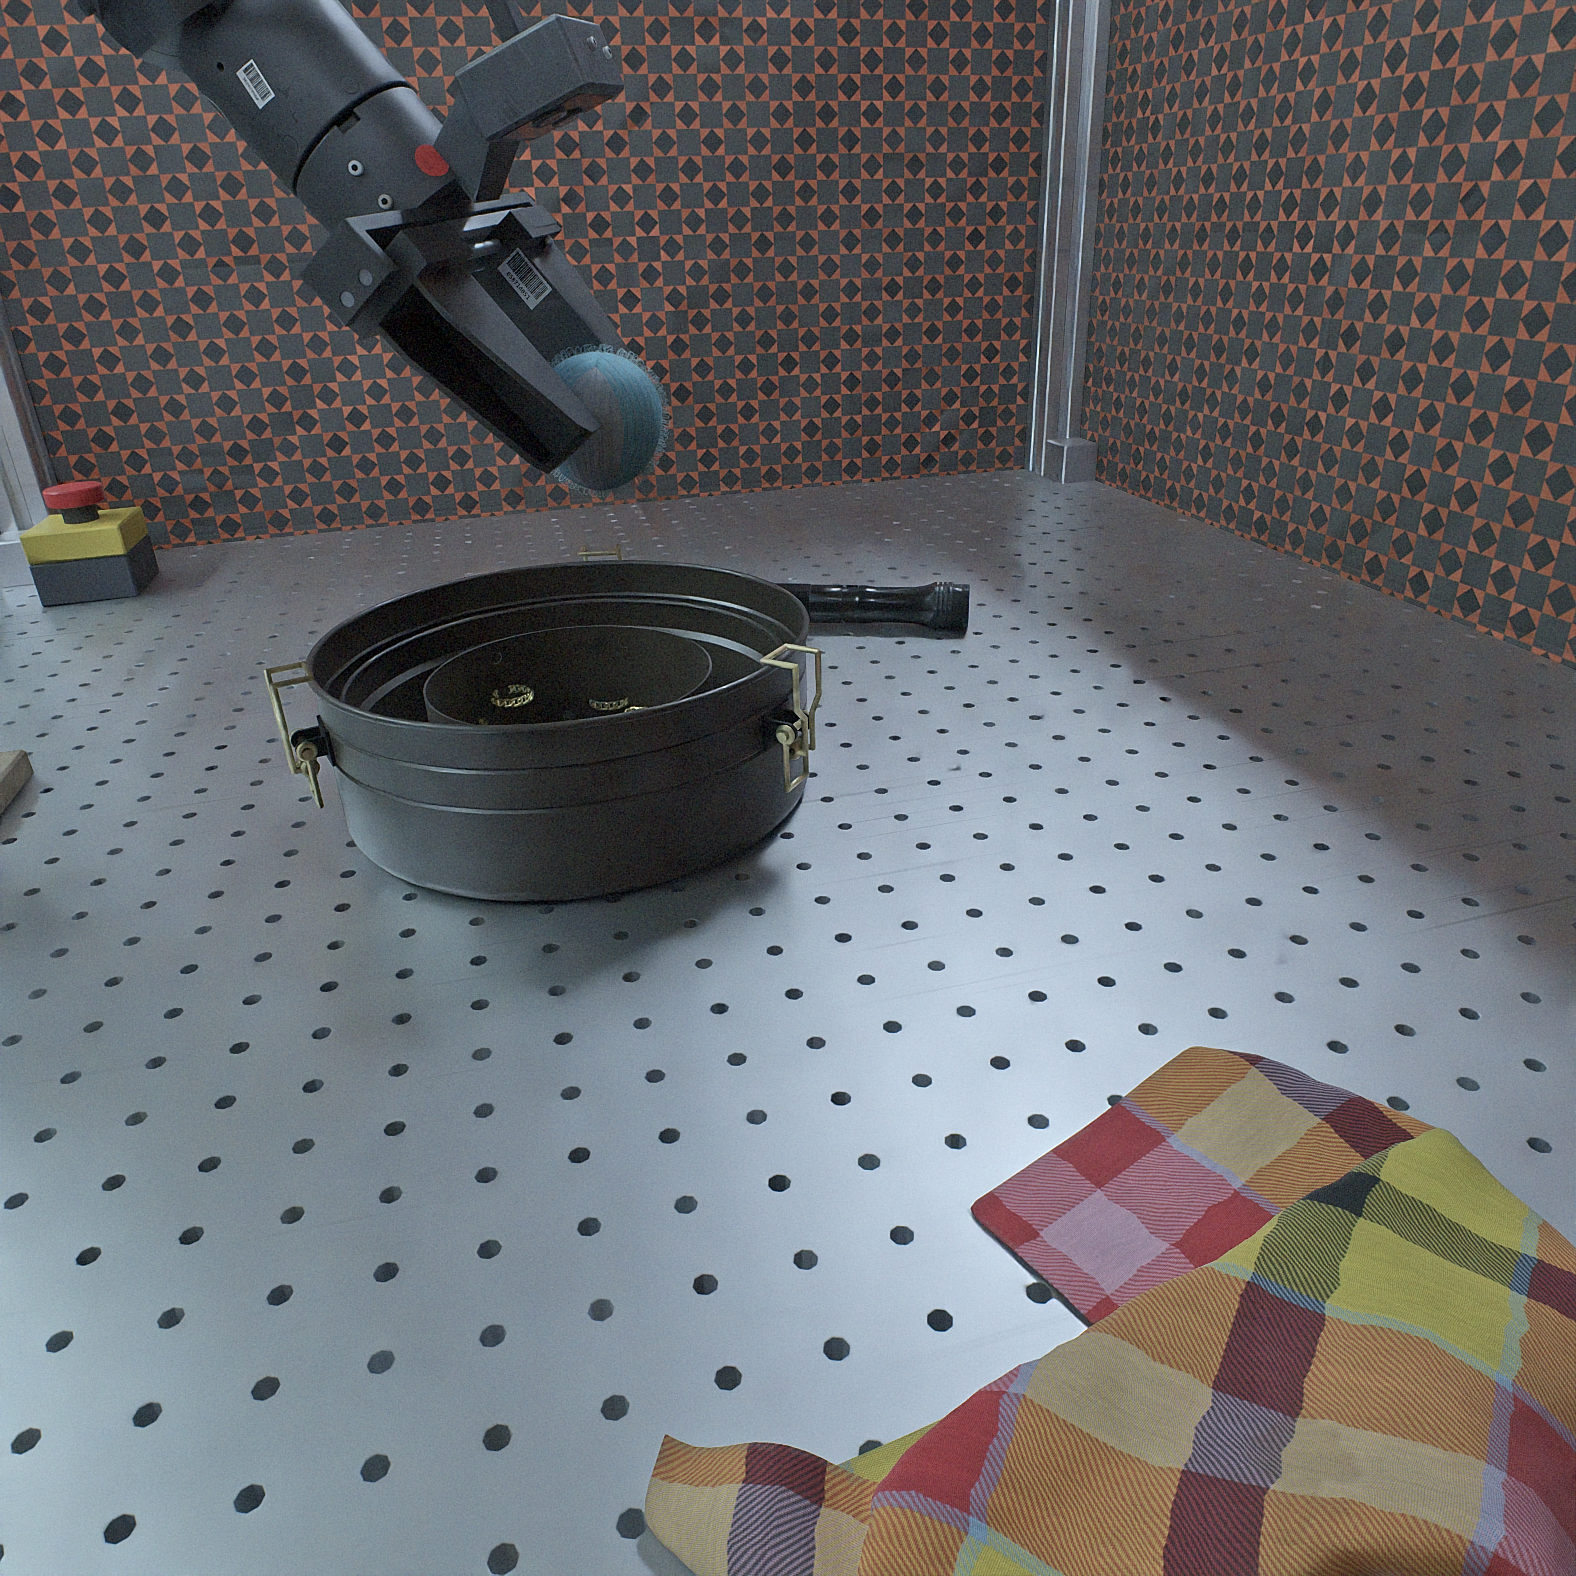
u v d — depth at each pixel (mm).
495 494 986
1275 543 820
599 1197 286
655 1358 244
